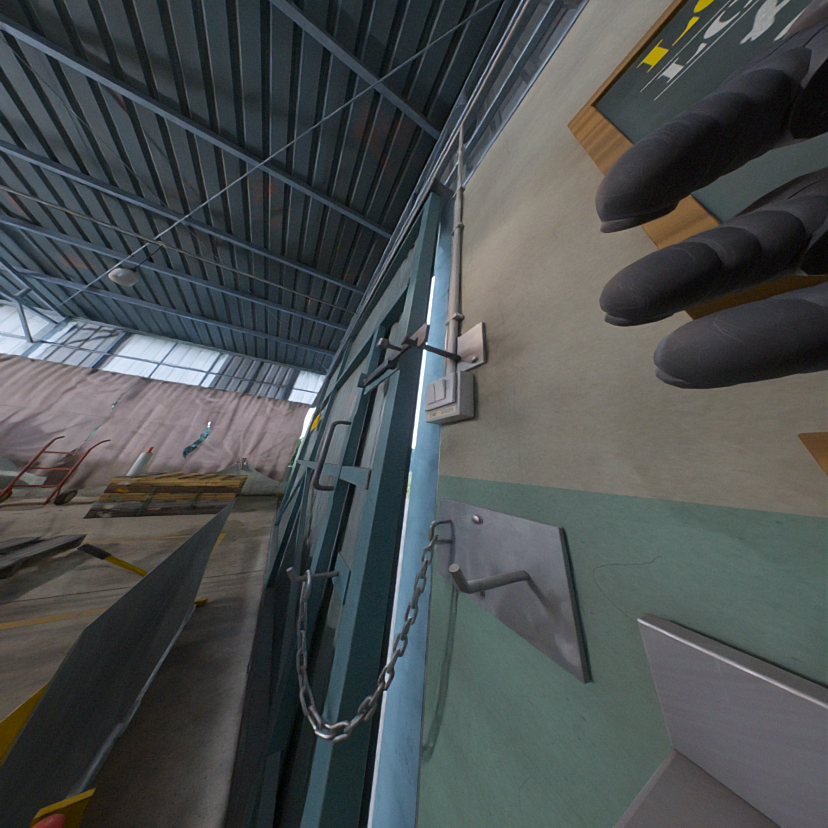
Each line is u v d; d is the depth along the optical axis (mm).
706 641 119
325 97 1826
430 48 1624
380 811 268
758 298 106
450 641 265
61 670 281
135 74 1719
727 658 108
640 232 237
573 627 172
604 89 321
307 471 1348
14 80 1741
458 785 209
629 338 213
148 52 1634
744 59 191
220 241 2843
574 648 168
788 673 101
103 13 1505
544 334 299
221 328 4327
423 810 227
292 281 3374
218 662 804
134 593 406
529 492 245
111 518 2338
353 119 1928
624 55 350
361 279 3351
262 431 4547
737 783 96
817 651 104
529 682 190
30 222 2637
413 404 482
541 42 1026
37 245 2888
